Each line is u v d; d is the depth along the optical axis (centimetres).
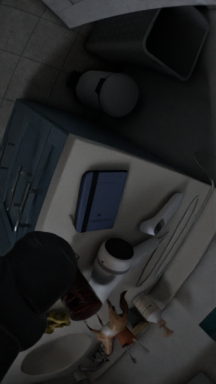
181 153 88.6
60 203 46.4
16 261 7.1
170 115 94.9
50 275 7.2
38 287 6.8
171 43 92.2
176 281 79.0
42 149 59.6
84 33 105.2
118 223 57.6
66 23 95.6
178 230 74.4
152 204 60.8
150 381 77.5
